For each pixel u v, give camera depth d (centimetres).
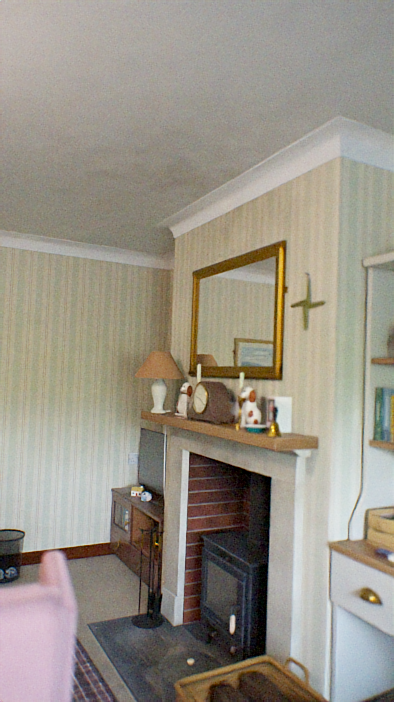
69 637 111.5
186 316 318.0
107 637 282.6
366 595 178.3
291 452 211.5
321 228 213.2
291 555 211.9
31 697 102.2
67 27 149.5
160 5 139.1
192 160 238.3
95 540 407.2
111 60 164.4
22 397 383.9
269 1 136.1
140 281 428.9
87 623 297.5
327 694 197.7
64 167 252.3
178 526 302.4
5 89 183.9
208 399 253.1
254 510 271.1
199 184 267.8
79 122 206.2
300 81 172.0
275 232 241.3
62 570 122.9
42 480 389.4
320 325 210.6
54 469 393.6
